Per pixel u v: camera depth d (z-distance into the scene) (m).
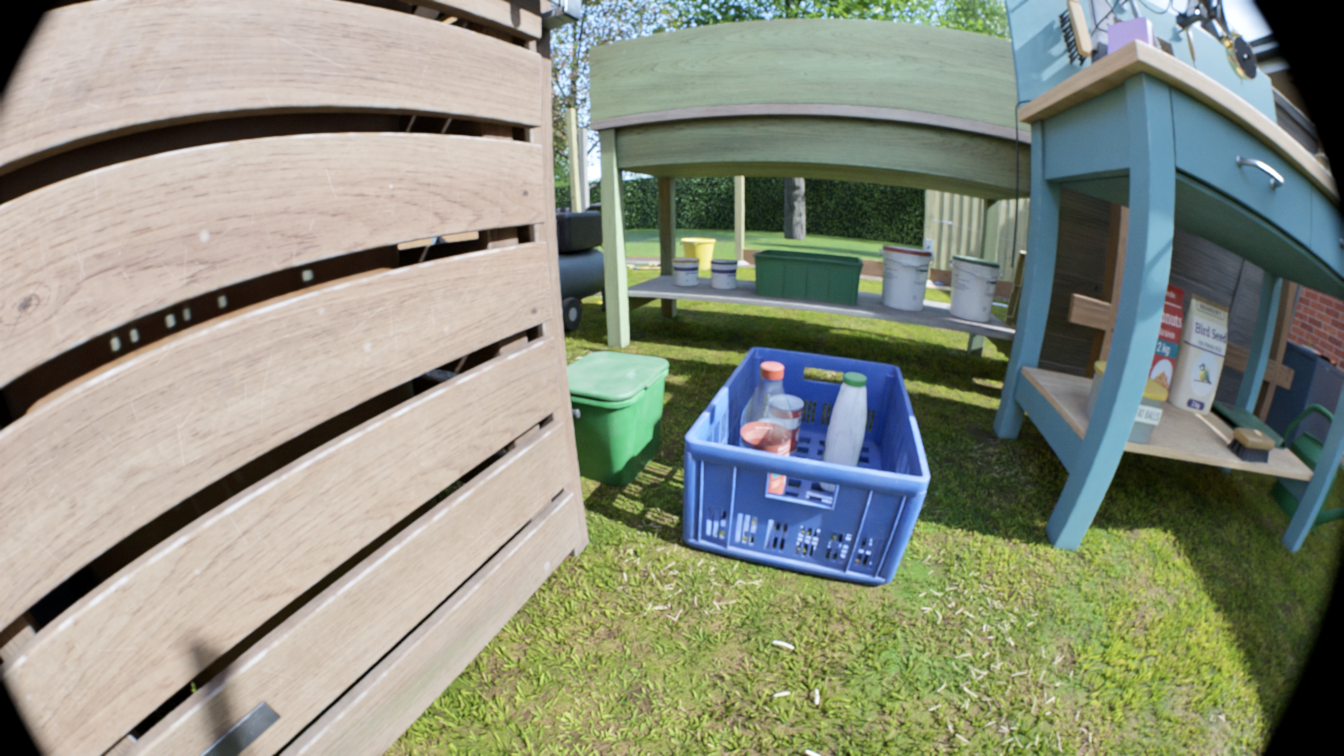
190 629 0.130
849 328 1.839
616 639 0.493
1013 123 0.780
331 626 0.242
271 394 0.203
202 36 0.088
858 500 0.510
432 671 0.344
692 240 3.910
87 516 0.075
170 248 0.122
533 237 0.460
